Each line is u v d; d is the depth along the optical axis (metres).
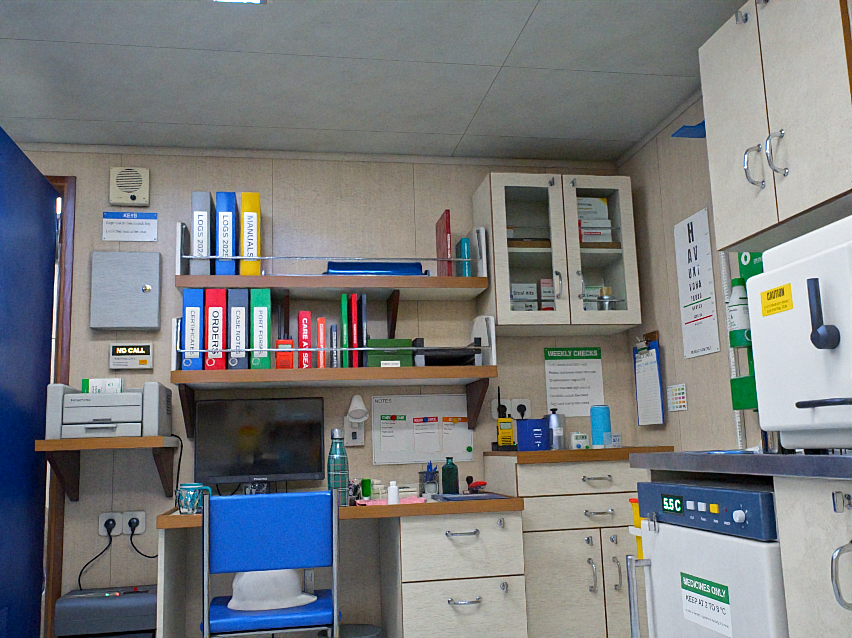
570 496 2.843
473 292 3.224
